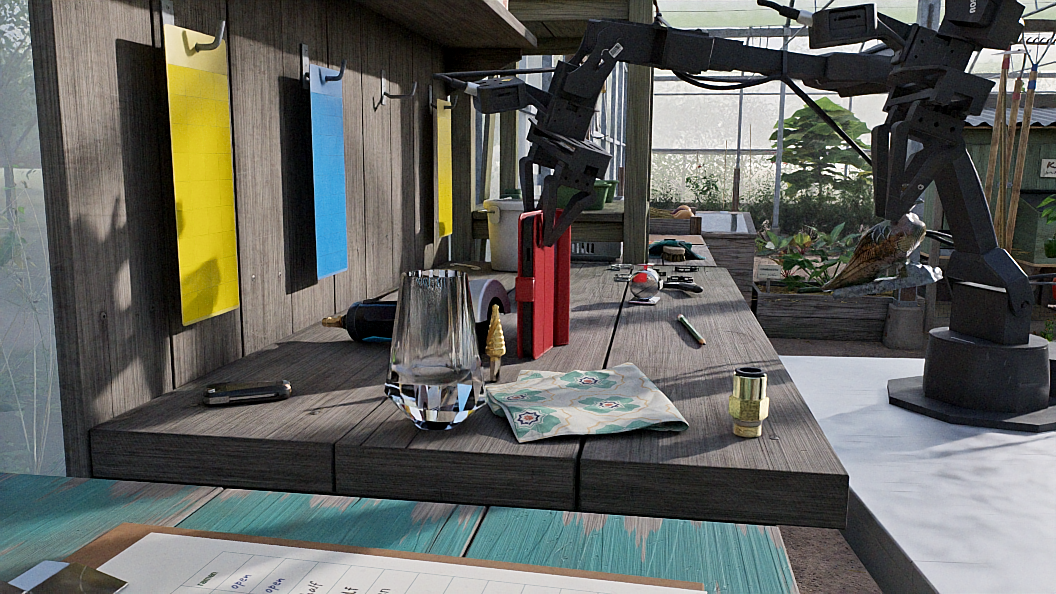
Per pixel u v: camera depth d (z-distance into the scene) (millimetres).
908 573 627
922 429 929
